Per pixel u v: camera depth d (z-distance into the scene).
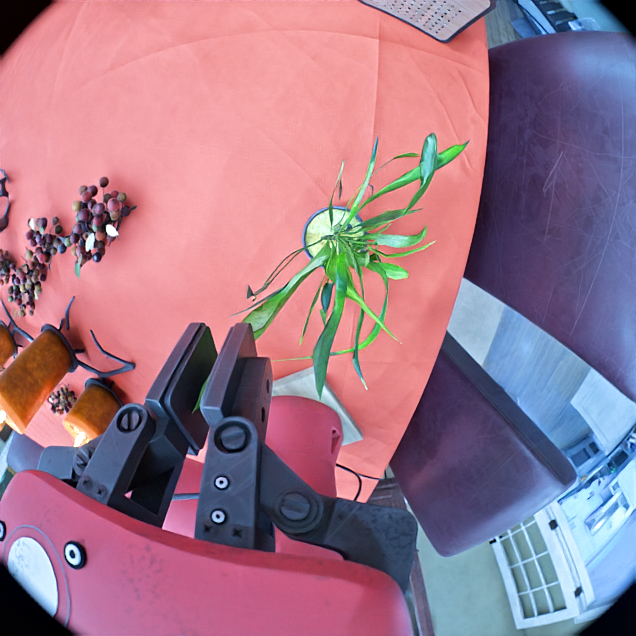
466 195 0.217
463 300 1.156
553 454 0.212
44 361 0.189
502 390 0.336
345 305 0.271
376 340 0.295
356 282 0.259
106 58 0.103
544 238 0.212
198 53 0.133
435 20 0.105
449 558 1.413
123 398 0.331
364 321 0.281
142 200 0.199
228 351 0.074
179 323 0.269
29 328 0.253
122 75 0.124
